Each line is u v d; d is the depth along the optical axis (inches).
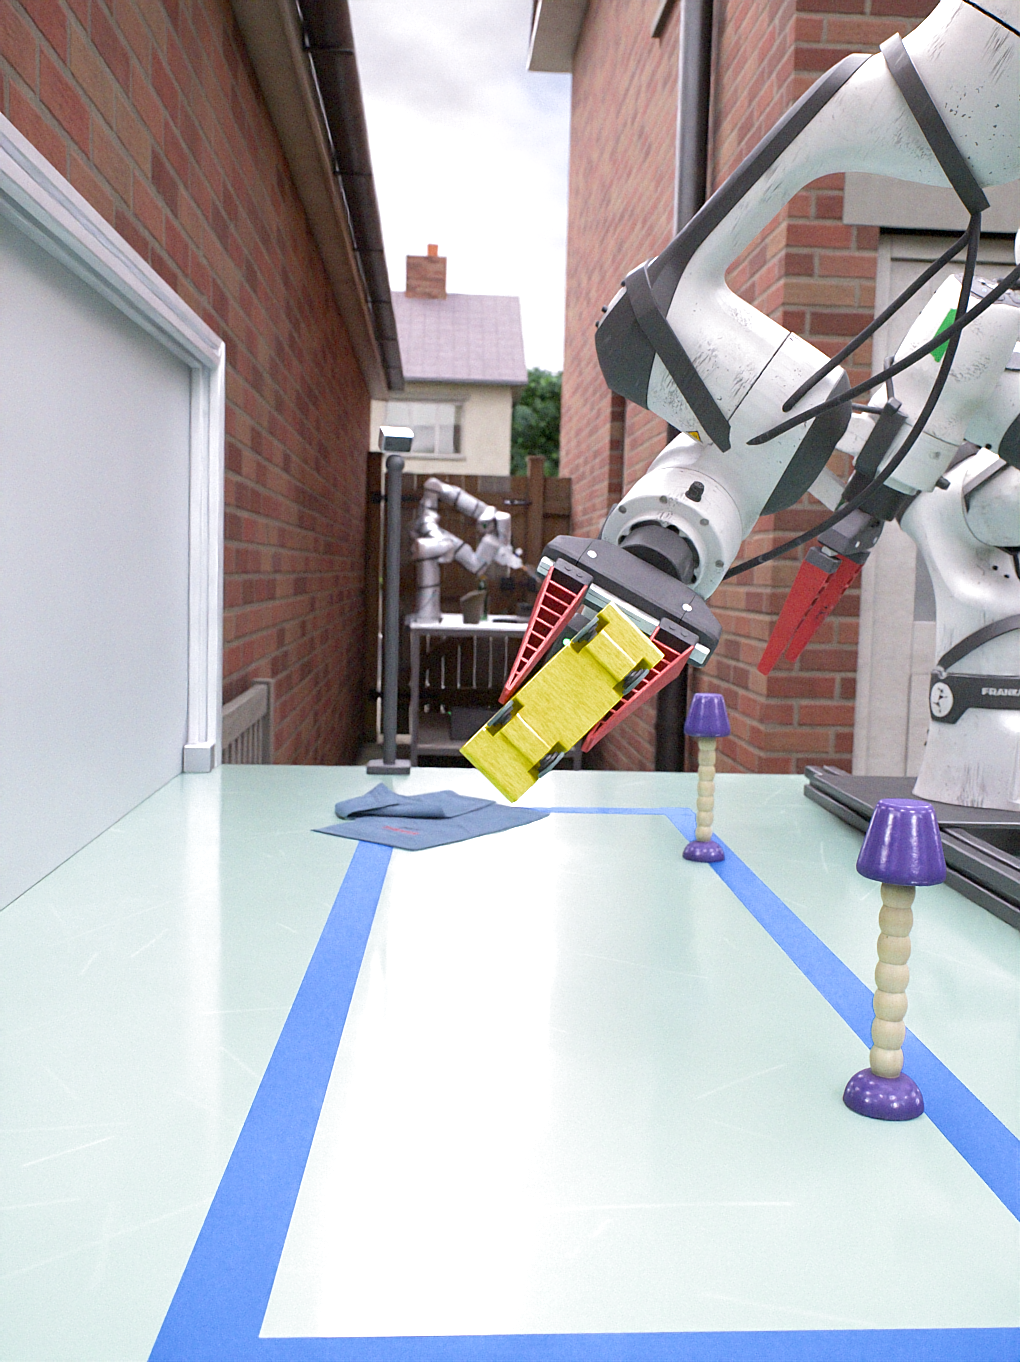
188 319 60.58
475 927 40.51
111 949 37.17
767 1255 21.34
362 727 340.35
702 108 169.80
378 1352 18.38
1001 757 53.93
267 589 138.21
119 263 47.52
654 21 214.08
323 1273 20.43
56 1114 26.01
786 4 136.69
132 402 56.42
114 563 53.97
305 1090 27.52
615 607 27.96
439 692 339.80
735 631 153.42
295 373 160.85
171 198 84.59
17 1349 18.25
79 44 62.49
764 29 145.87
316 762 203.23
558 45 356.43
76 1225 21.69
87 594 49.99
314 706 197.53
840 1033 31.91
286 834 53.77
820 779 60.89
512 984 35.01
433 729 297.28
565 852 51.78
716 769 161.92
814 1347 18.79
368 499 334.42
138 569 58.23
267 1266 20.57
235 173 110.62
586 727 27.98
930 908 44.45
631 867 49.44
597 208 297.82
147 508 59.71
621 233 257.44
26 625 42.75
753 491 35.22
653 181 219.96
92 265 45.74
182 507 67.65
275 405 141.59
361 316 238.32
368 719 339.19
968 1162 24.96
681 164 170.85
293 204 154.61
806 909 43.85
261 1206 22.49
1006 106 29.12
